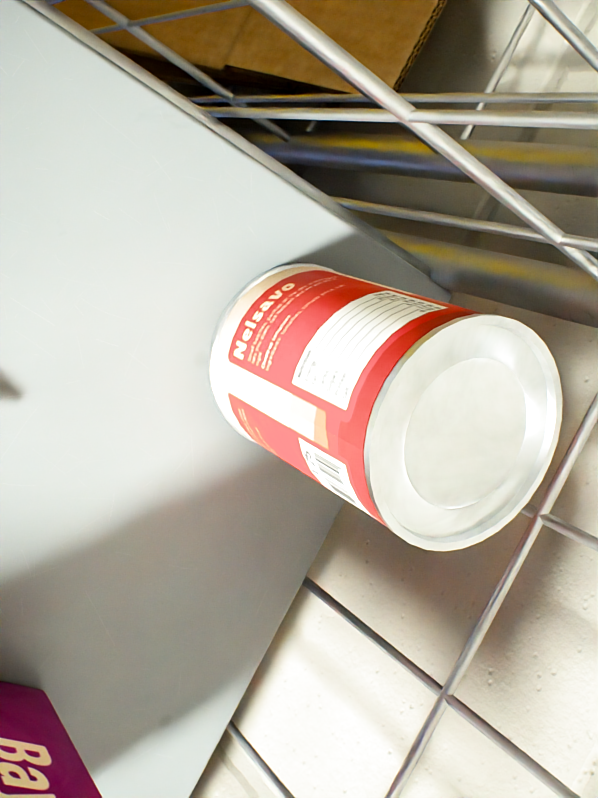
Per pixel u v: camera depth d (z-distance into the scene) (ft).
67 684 1.202
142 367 1.140
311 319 1.036
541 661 1.180
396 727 1.310
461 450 0.960
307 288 1.101
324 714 1.423
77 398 1.108
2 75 0.972
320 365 0.979
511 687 1.197
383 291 1.043
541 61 1.653
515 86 1.681
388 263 1.287
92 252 1.071
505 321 0.932
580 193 1.278
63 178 1.033
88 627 1.196
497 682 1.216
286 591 1.346
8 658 1.149
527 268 1.256
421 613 1.359
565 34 0.945
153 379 1.152
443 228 1.675
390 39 1.722
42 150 1.013
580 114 0.695
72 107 1.017
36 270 1.044
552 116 0.718
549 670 1.166
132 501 1.181
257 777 1.476
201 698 1.318
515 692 1.190
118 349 1.118
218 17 2.002
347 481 0.950
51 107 1.006
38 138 1.008
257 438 1.151
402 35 1.709
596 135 1.478
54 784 0.971
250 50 1.918
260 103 2.455
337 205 1.301
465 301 1.555
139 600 1.224
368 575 1.471
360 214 1.893
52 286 1.058
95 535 1.167
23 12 0.966
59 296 1.065
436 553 1.384
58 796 0.952
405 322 0.938
